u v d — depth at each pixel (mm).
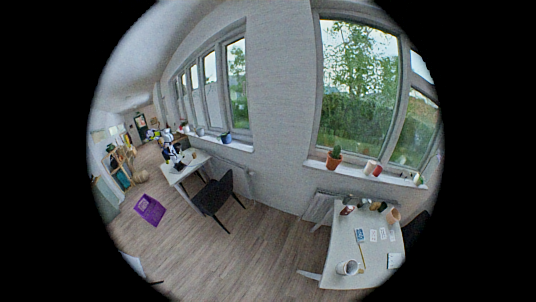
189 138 1645
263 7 289
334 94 2525
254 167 1052
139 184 1250
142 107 3442
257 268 572
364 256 171
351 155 657
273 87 599
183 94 1408
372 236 242
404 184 285
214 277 408
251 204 1333
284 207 1172
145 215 732
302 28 320
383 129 2071
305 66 448
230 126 1142
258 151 919
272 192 1121
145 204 850
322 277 174
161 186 1407
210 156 1145
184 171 880
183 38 622
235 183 1248
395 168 408
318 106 604
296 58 444
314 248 706
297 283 384
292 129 678
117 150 967
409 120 1243
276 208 1250
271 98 642
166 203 1107
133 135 3237
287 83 547
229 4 301
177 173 831
